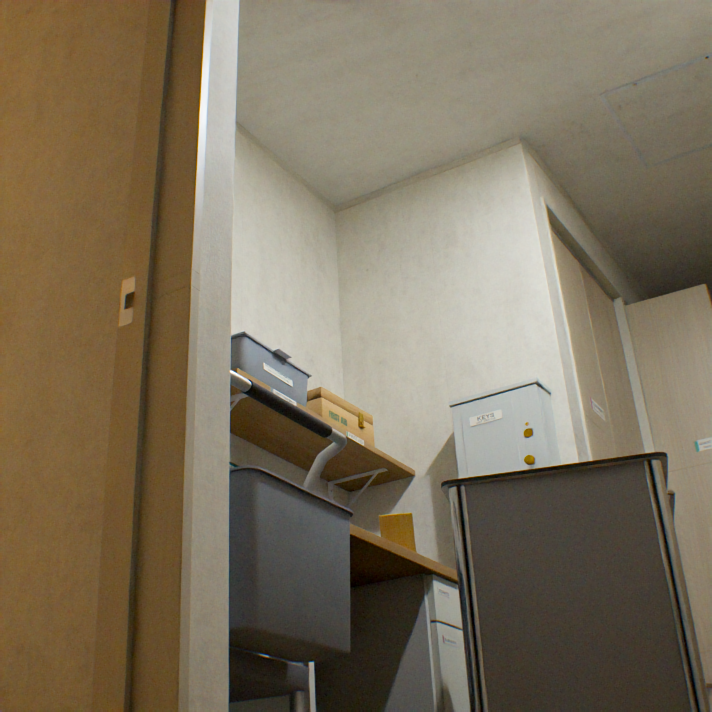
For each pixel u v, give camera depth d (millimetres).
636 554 1879
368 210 3760
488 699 1810
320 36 3071
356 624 2495
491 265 3361
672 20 3065
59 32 2108
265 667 1684
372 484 3202
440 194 3613
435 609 2417
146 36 1895
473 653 1853
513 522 1968
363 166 3640
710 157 3672
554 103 3385
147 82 1820
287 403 1797
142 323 1513
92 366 1563
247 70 3185
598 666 1793
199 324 1516
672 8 3020
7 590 1445
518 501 1988
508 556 1937
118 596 1303
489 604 1898
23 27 2209
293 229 3516
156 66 1808
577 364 3328
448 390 3232
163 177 1666
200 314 1526
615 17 3047
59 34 2103
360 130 3467
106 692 1258
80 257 1705
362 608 2506
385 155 3591
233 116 1813
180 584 1274
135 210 1665
